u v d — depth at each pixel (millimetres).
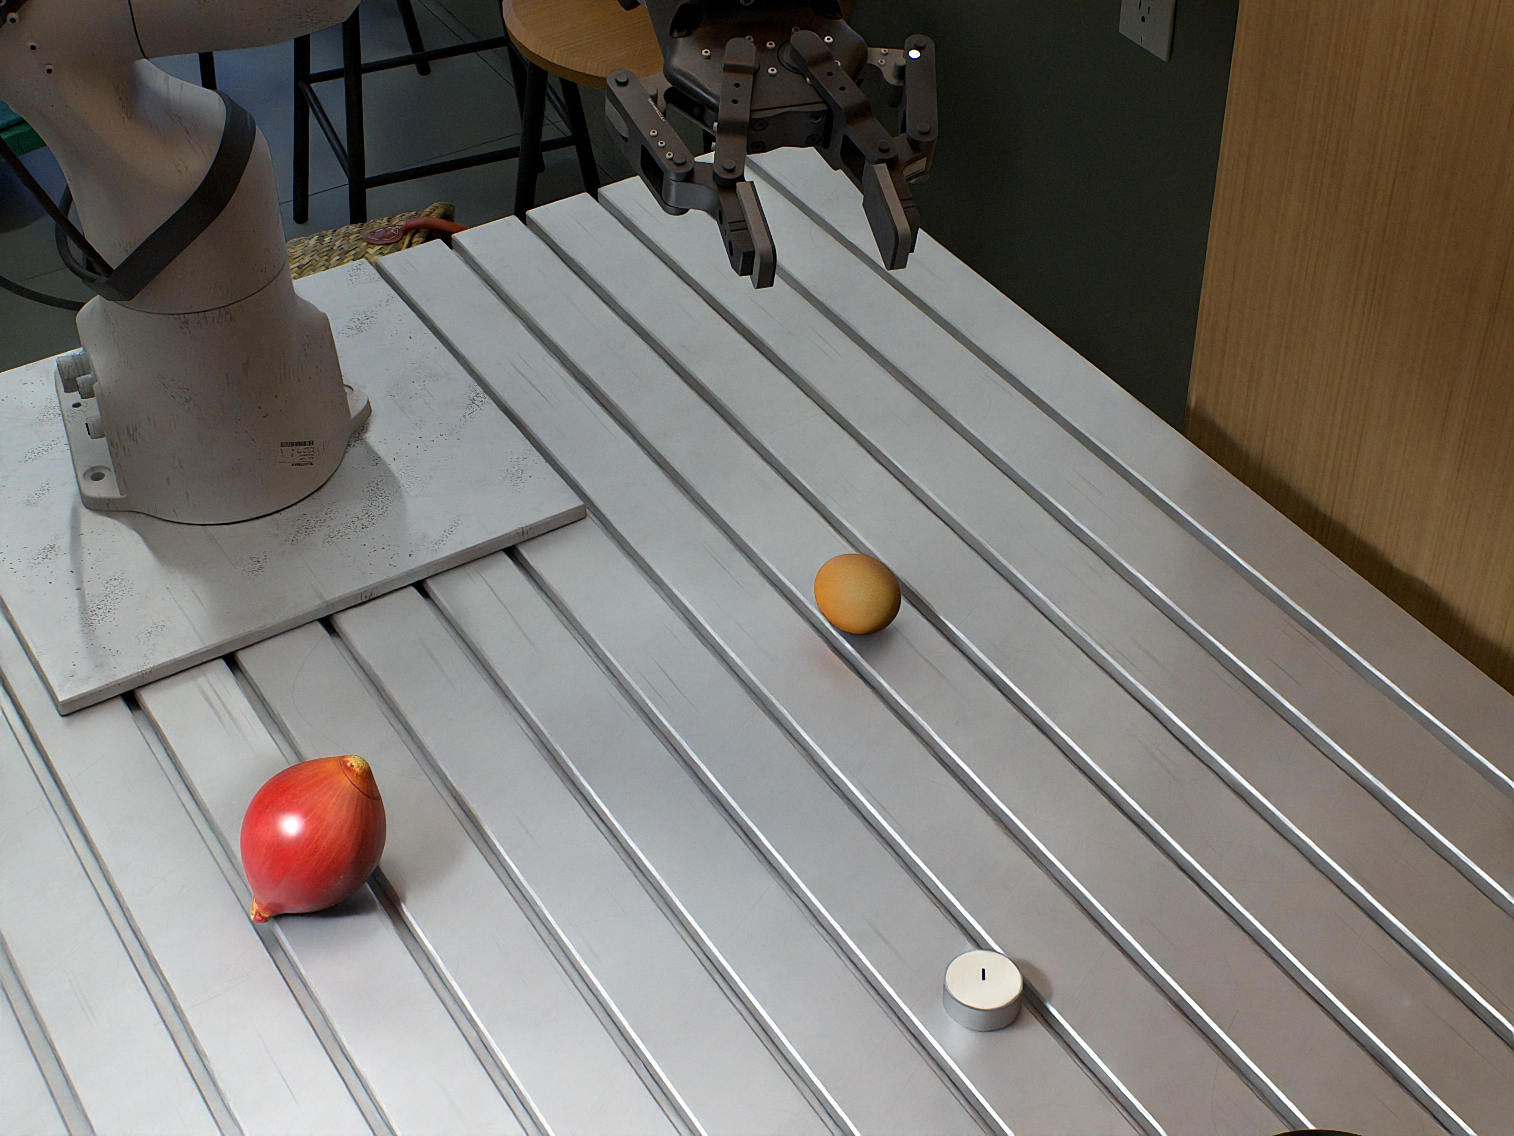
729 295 1583
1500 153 1243
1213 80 2035
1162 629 1314
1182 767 1229
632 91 896
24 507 1395
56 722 1266
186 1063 1088
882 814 1205
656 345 1548
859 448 1448
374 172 3243
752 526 1390
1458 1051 1083
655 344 1549
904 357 1524
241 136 1280
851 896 1161
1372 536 1450
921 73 915
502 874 1192
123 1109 1067
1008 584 1346
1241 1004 1106
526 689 1282
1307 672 1285
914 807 1208
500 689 1299
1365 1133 1048
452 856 1186
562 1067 1082
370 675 1303
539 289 1592
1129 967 1124
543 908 1159
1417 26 1263
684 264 1614
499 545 1371
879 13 2489
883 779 1224
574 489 1433
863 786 1221
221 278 1296
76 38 1188
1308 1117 1055
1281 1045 1087
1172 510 1403
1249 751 1237
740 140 886
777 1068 1080
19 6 1168
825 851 1185
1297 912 1150
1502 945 1132
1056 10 2204
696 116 915
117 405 1348
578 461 1441
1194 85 2061
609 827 1213
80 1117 1078
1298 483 1496
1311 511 1495
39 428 1456
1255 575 1352
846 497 1410
